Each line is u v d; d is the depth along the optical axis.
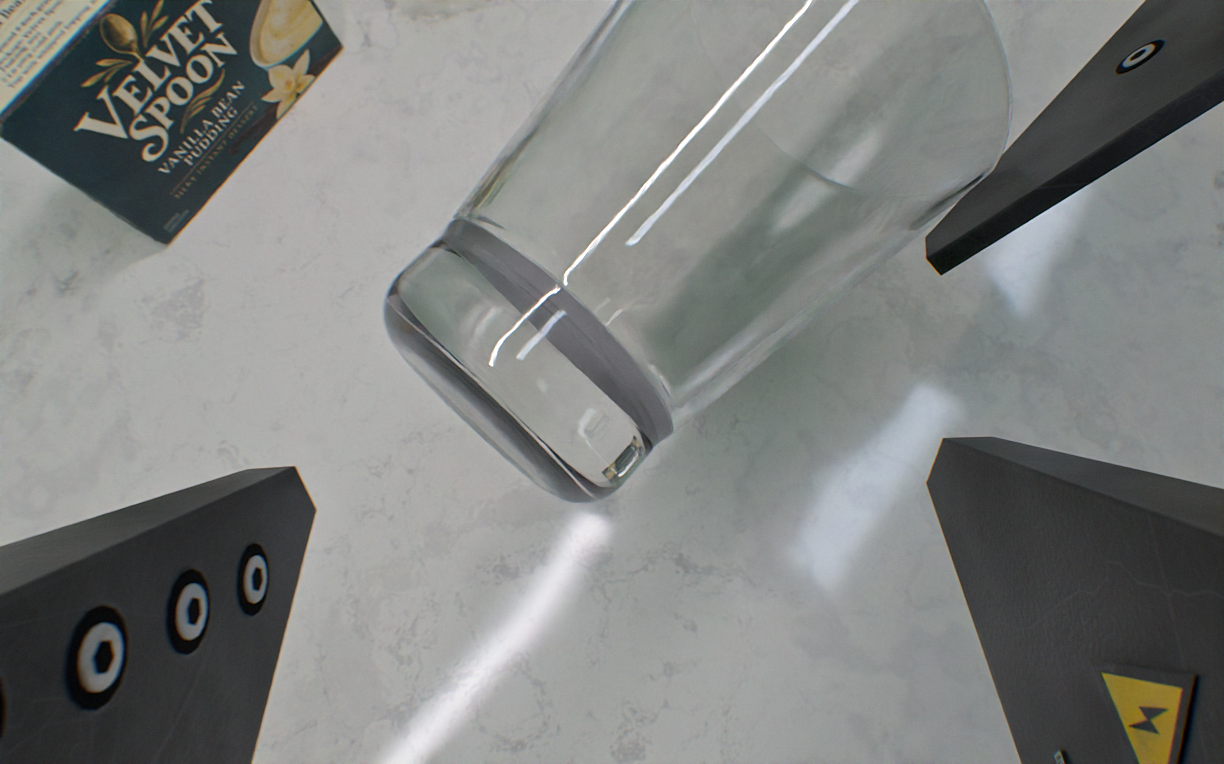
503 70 0.350
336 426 0.324
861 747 0.287
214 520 0.092
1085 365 0.308
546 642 0.302
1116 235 0.317
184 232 0.345
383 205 0.341
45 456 0.330
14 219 0.352
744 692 0.293
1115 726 0.076
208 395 0.330
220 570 0.093
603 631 0.301
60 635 0.066
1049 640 0.087
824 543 0.302
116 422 0.331
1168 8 0.164
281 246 0.341
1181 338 0.307
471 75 0.350
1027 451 0.101
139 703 0.077
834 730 0.289
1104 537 0.076
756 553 0.303
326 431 0.324
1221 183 0.318
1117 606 0.075
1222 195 0.317
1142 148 0.139
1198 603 0.064
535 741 0.295
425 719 0.299
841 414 0.311
